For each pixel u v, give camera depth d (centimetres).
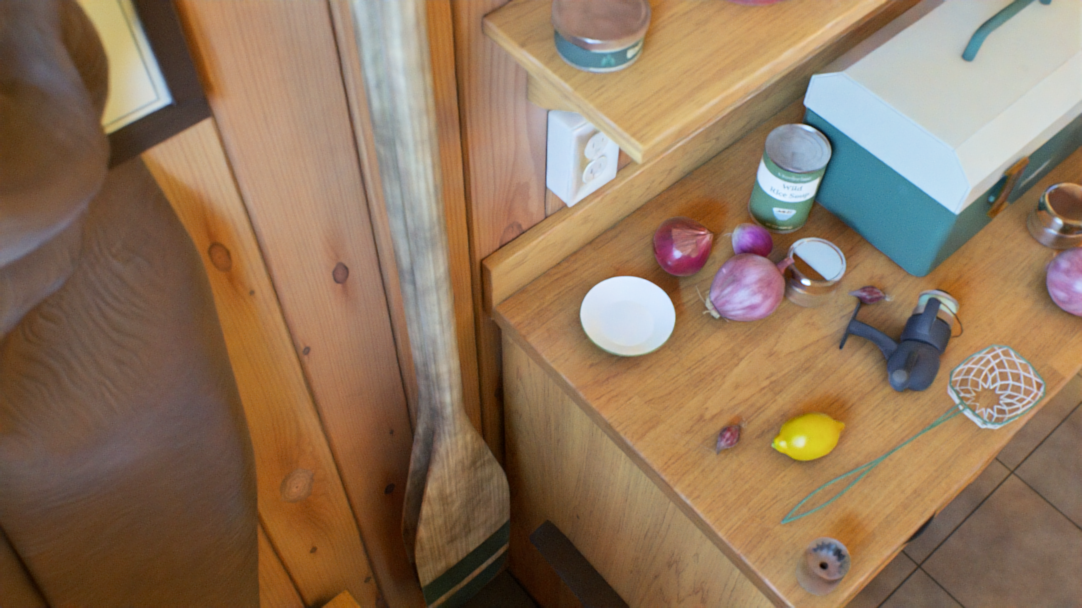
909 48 113.7
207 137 74.8
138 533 83.6
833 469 106.7
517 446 145.8
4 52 51.5
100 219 67.9
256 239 86.4
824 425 104.2
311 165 84.4
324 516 129.1
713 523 103.2
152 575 89.7
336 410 113.6
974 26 115.9
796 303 118.2
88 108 52.8
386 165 82.8
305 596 141.6
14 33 50.8
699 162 130.0
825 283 114.1
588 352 114.5
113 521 80.3
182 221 78.7
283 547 127.1
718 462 107.1
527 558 177.7
